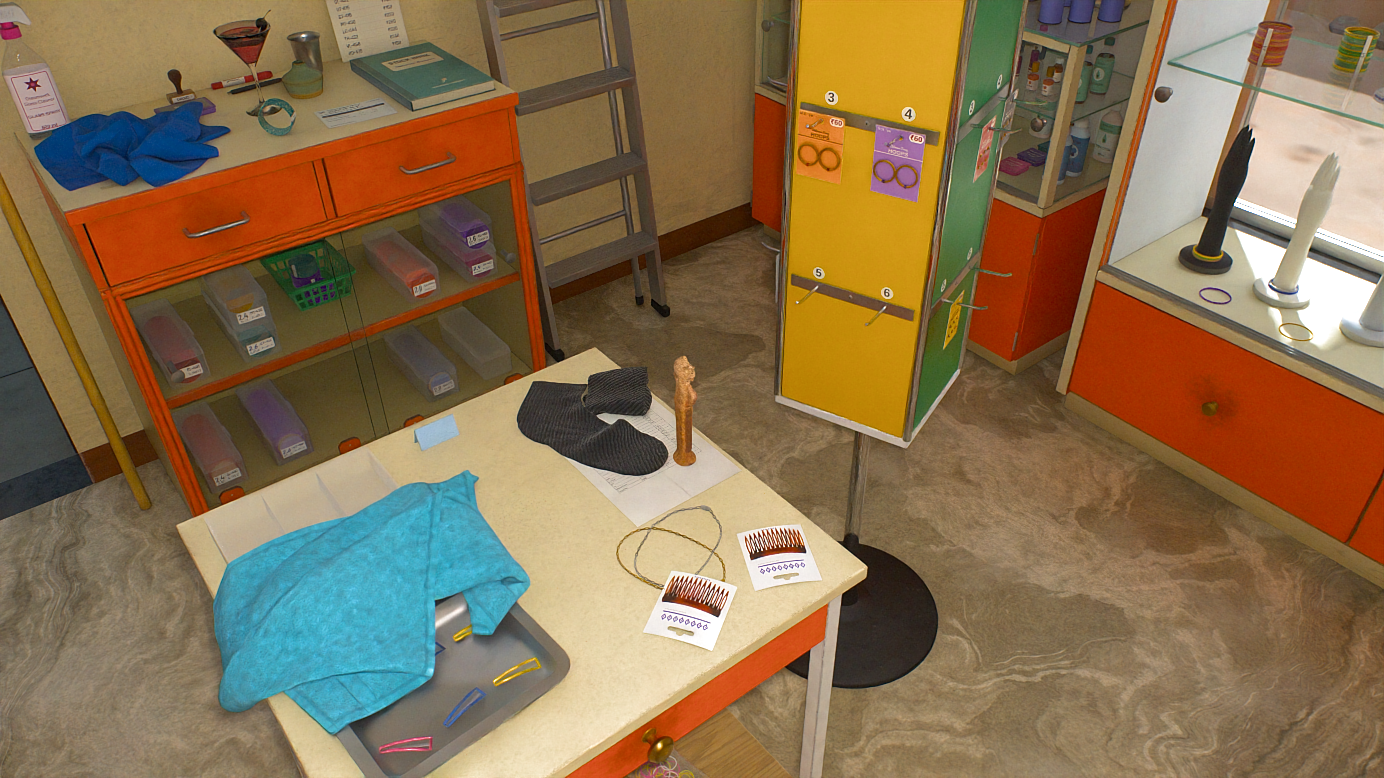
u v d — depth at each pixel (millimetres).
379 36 2420
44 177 1900
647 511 1355
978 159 1412
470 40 2602
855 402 1705
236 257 2018
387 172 2137
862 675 2042
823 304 1634
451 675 1145
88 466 2504
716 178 3374
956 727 1962
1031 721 1972
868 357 1641
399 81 2221
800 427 2695
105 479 2546
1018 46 1498
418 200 2210
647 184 2920
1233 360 2268
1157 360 2424
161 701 2020
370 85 2270
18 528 2410
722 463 1431
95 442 2486
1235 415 2316
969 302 1761
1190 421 2415
